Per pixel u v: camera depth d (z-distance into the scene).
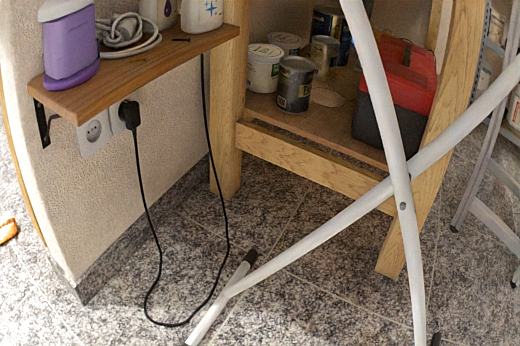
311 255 0.874
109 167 0.667
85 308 0.669
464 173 1.227
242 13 0.732
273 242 0.898
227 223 0.917
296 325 0.716
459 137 0.330
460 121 0.325
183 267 0.809
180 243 0.865
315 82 1.080
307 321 0.725
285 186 1.074
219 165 0.951
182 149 0.909
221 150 0.921
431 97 0.684
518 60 0.242
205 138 1.004
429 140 0.615
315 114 0.917
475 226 0.986
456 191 1.129
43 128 0.467
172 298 0.738
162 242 0.860
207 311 0.706
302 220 0.968
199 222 0.927
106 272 0.727
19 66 0.376
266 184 1.073
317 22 1.142
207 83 0.917
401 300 0.771
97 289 0.706
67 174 0.558
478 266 0.845
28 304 0.616
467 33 0.472
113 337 0.632
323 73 1.076
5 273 0.655
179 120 0.854
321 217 0.983
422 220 0.702
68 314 0.642
